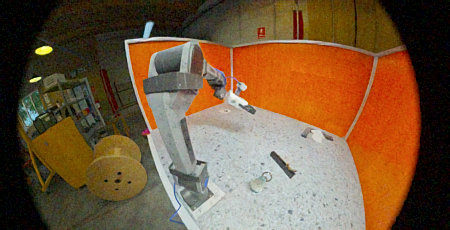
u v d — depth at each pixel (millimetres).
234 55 999
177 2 1481
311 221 154
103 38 1416
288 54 604
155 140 602
